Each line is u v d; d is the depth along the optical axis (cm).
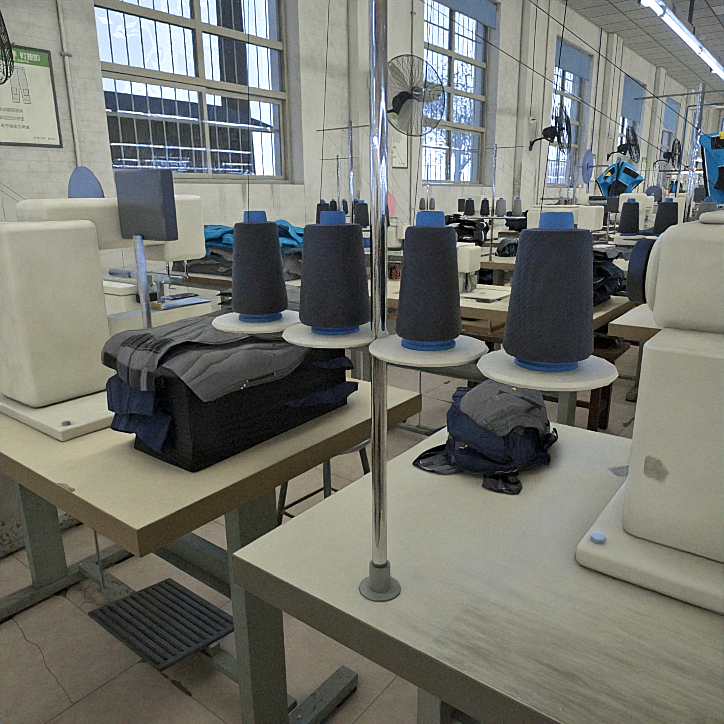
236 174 502.1
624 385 369.3
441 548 69.2
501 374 42.9
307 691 143.1
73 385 114.8
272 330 59.7
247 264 60.2
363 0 545.2
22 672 149.6
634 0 912.9
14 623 167.1
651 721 45.9
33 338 107.4
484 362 46.0
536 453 93.0
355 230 53.8
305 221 548.6
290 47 515.1
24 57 342.3
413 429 287.9
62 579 179.5
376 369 55.0
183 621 152.6
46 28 349.9
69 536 210.7
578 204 358.9
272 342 94.7
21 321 105.6
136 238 112.7
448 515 76.4
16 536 200.3
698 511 60.9
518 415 86.3
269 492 108.4
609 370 43.5
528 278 42.1
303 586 62.7
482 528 73.2
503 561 66.6
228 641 159.7
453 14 715.2
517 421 86.0
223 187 469.7
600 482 84.5
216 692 143.1
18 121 345.3
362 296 55.2
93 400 115.2
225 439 93.3
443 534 72.1
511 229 691.4
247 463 92.1
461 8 707.3
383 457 57.4
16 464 93.9
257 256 60.0
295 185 531.2
